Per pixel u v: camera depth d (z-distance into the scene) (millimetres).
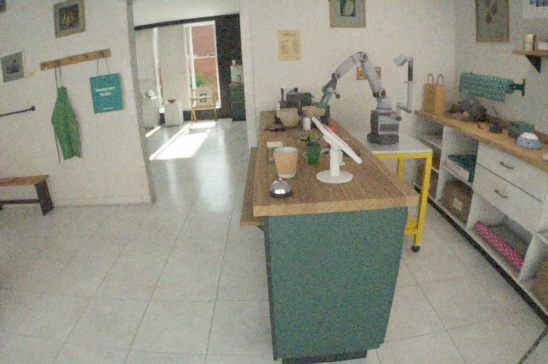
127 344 1591
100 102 2985
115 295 1997
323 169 1444
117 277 2192
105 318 1778
